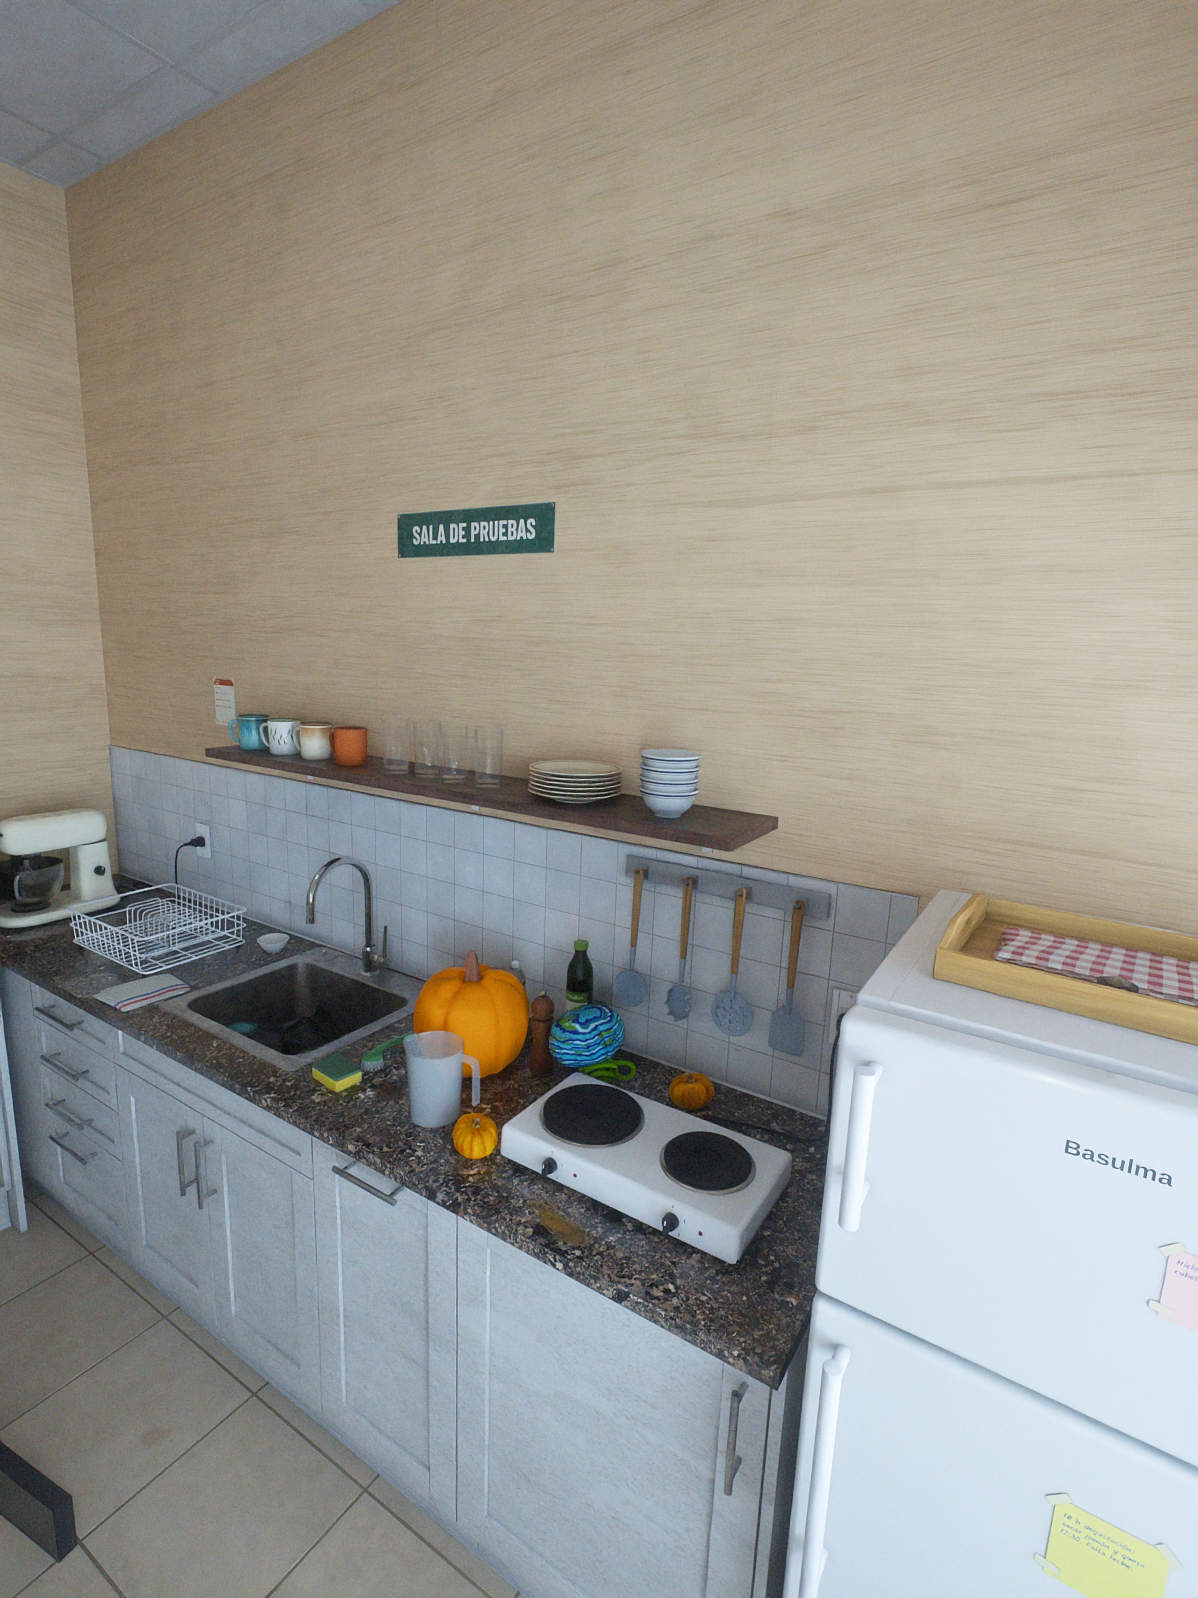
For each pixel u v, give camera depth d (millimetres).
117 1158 2150
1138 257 1171
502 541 1869
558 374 1728
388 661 2137
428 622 2038
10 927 2463
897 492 1394
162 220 2388
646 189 1562
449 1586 1583
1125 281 1183
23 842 2483
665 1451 1245
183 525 2552
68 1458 1800
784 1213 1353
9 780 2742
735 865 1657
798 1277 1216
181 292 2388
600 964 1885
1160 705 1234
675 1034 1798
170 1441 1846
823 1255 953
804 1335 1153
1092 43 1165
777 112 1411
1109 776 1284
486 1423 1465
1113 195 1177
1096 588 1257
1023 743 1344
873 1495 962
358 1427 1695
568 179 1649
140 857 2985
